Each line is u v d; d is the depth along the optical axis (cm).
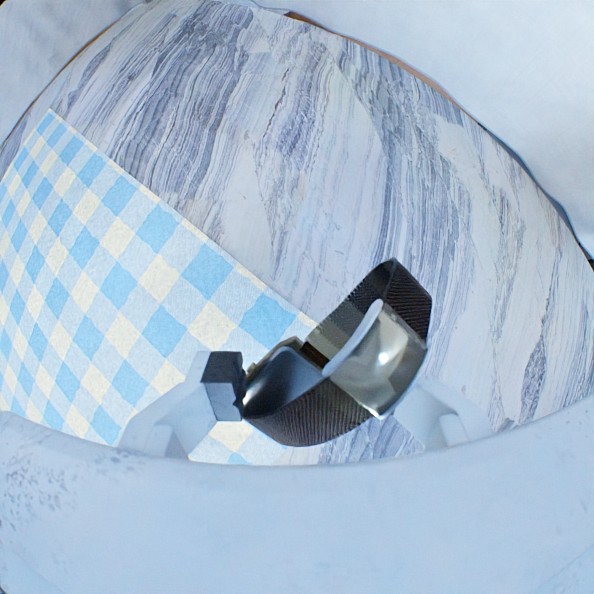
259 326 28.5
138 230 28.6
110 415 27.8
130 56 29.5
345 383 6.2
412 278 7.9
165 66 29.5
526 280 29.4
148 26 29.8
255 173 29.2
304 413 6.9
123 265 28.5
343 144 29.4
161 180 29.0
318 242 29.1
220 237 29.0
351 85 29.7
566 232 29.8
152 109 29.3
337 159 29.4
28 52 16.7
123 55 29.5
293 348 9.5
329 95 29.6
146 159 29.1
